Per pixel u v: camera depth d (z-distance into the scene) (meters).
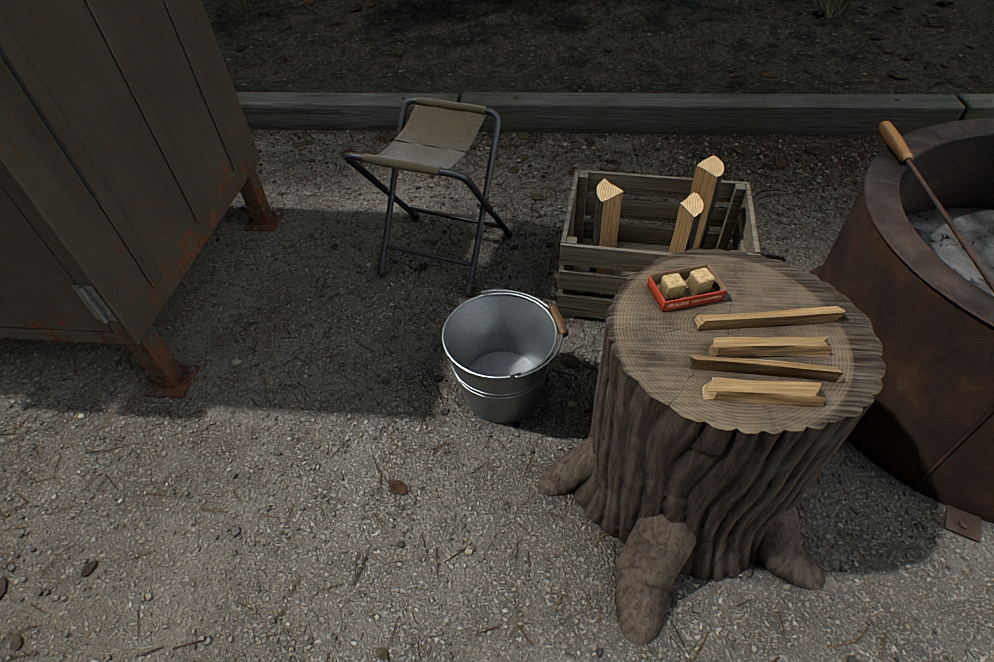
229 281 1.734
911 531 1.163
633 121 2.179
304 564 1.161
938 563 1.120
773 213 1.858
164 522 1.231
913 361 1.090
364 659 1.043
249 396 1.446
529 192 1.983
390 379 1.466
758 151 2.100
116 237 1.219
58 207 1.073
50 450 1.360
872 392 0.824
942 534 1.157
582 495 1.208
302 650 1.056
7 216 1.053
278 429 1.378
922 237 1.340
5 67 0.959
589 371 1.461
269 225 1.901
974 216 1.437
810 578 1.089
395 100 2.232
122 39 1.213
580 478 1.201
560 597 1.100
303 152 2.208
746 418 0.801
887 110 2.067
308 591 1.126
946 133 1.319
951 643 1.028
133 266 1.273
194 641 1.073
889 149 1.284
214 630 1.084
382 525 1.207
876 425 1.219
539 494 1.244
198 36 1.467
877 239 1.120
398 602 1.107
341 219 1.919
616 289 1.474
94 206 1.157
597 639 1.052
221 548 1.189
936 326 1.026
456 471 1.288
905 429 1.164
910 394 1.122
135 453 1.347
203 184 1.514
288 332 1.587
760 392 0.807
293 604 1.111
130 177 1.252
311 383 1.464
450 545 1.177
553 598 1.102
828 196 1.907
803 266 1.689
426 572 1.143
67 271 1.145
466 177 1.358
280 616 1.097
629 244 1.749
